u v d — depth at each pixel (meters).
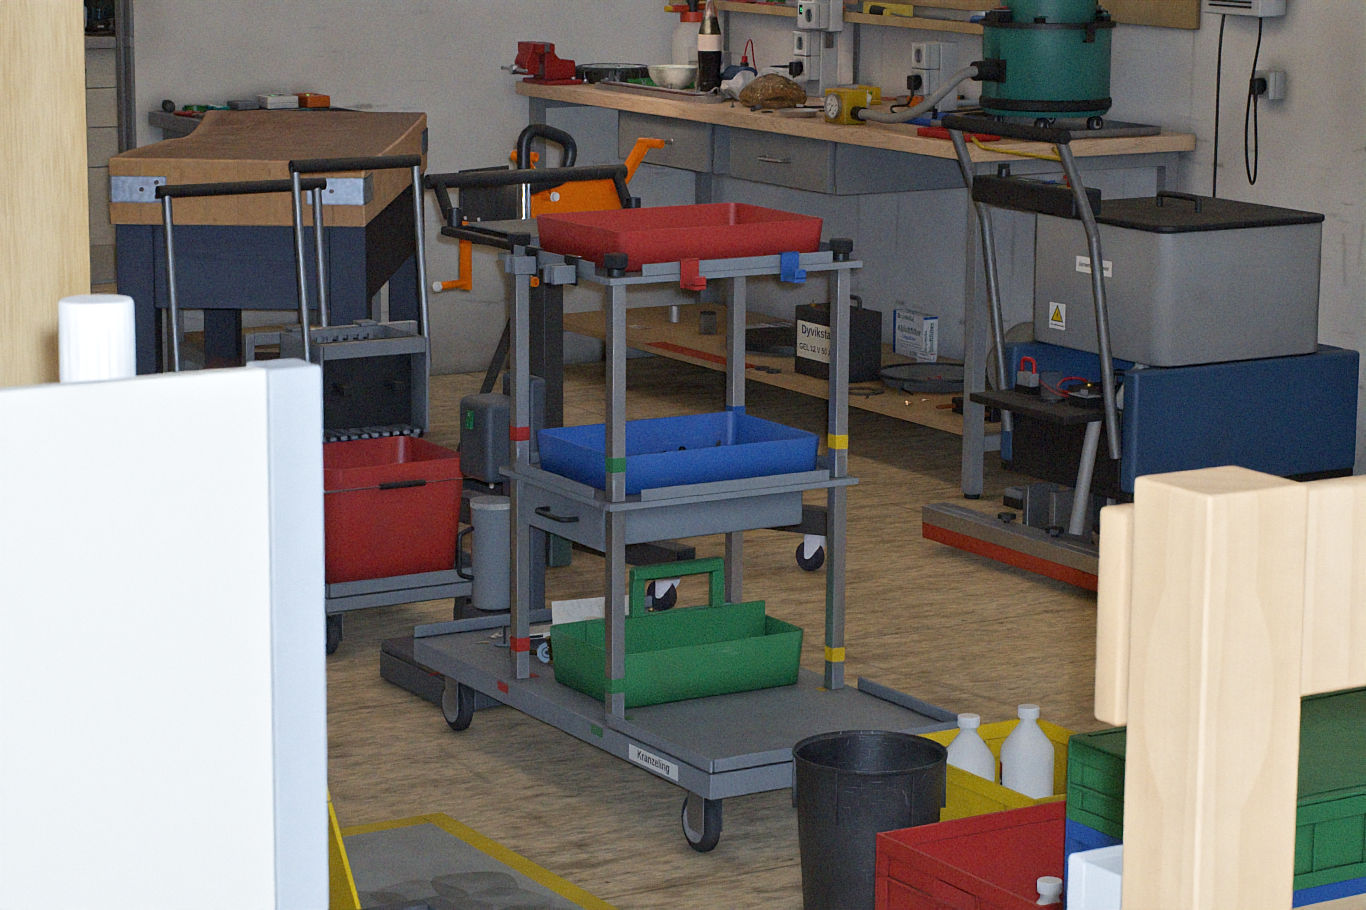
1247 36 8.494
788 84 9.437
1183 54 8.714
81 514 1.561
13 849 1.571
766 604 7.386
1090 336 7.675
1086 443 7.504
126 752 1.593
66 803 1.581
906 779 5.121
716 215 6.079
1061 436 7.687
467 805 5.858
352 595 6.839
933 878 4.844
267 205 8.024
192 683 1.605
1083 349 7.703
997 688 6.678
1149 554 1.820
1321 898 4.275
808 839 5.195
